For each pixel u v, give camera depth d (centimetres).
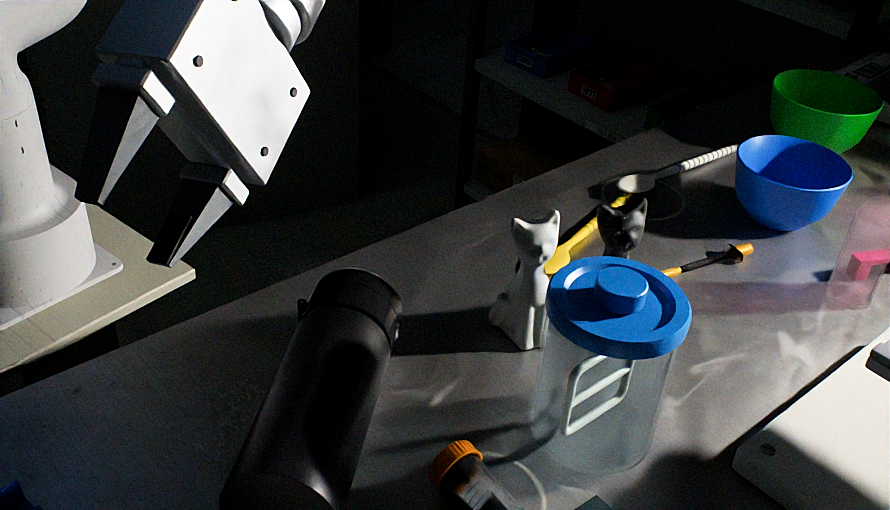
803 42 188.1
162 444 58.4
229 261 224.2
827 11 148.0
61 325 76.8
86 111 201.9
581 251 79.5
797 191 78.6
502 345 68.3
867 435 59.9
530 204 85.5
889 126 104.3
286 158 232.9
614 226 64.9
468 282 74.7
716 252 80.6
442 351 67.3
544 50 224.6
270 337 67.5
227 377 63.8
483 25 214.6
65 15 74.5
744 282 77.1
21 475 55.7
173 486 55.7
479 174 239.4
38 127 74.5
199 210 51.2
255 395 62.5
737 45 200.5
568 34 224.9
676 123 101.6
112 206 218.0
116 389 62.2
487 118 298.8
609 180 90.2
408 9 377.4
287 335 67.8
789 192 78.9
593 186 89.0
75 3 75.1
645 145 96.8
